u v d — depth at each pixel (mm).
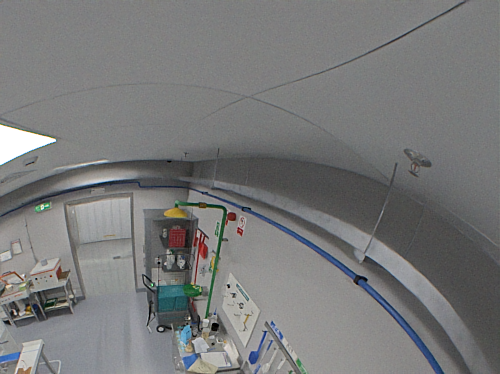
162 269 3455
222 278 2322
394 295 611
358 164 355
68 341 3313
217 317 2619
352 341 897
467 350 199
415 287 326
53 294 3690
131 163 2104
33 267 3042
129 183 2491
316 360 1178
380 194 445
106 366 3092
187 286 2876
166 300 3229
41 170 941
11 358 1950
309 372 1256
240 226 1675
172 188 2780
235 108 237
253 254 1605
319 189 762
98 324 3654
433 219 257
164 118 362
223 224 1817
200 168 2164
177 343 2321
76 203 2480
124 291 4418
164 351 3421
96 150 838
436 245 312
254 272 1658
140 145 922
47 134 209
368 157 238
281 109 176
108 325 3663
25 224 2265
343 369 983
